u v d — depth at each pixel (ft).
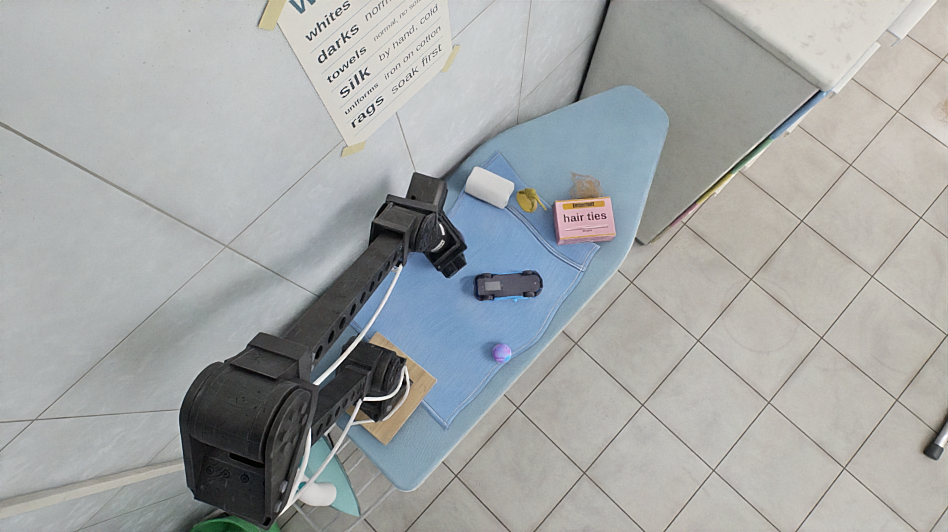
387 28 2.059
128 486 3.359
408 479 3.174
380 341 3.300
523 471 5.771
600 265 3.456
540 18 3.094
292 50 1.765
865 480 5.717
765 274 6.233
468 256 3.474
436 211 2.678
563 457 5.799
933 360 5.992
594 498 5.702
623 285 6.221
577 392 5.952
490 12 2.596
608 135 3.663
